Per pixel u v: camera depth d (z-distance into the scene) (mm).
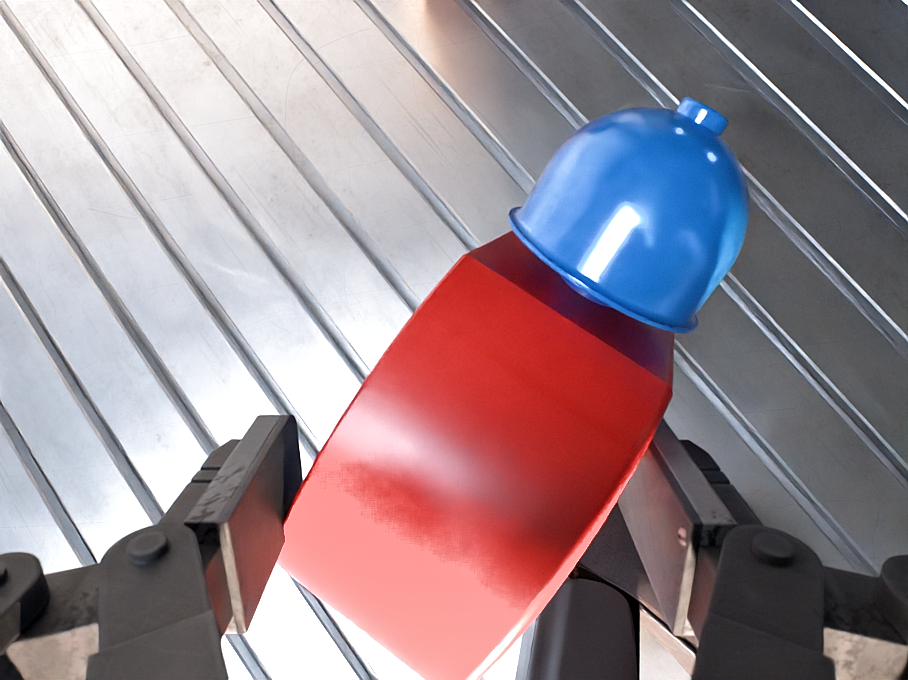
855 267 359
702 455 109
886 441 343
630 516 114
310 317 387
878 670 70
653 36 395
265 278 394
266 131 411
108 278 405
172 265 402
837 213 366
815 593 70
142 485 393
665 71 391
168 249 412
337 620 368
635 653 270
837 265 361
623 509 119
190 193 409
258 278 395
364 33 416
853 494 340
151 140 419
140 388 391
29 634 70
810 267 362
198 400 386
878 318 360
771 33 388
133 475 391
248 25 426
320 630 356
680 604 89
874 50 379
